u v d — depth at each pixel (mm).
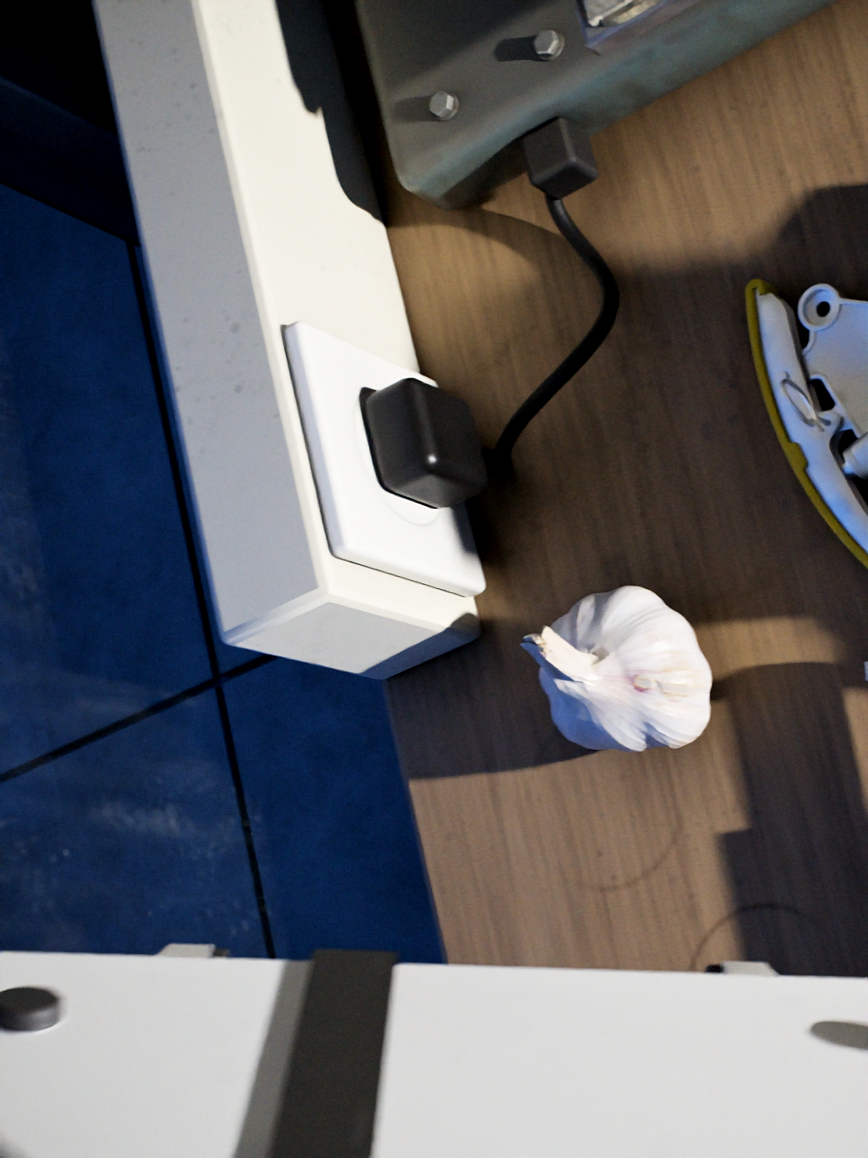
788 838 686
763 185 724
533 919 730
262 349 703
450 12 753
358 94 821
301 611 684
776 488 705
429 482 705
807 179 715
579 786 728
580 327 754
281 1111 159
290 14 795
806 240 712
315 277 740
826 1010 185
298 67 786
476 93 743
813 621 692
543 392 730
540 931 728
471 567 743
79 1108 160
